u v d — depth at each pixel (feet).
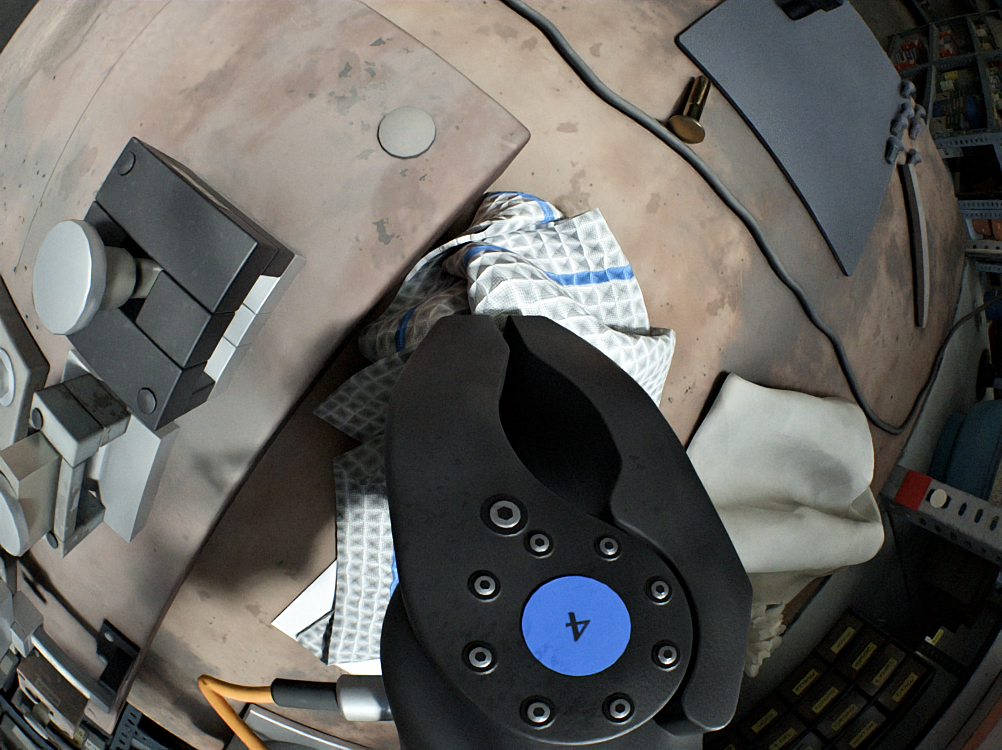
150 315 0.289
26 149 0.314
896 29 4.430
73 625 0.434
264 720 0.718
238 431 0.490
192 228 0.289
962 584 1.150
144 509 0.440
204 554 0.680
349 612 0.732
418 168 0.494
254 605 0.715
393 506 0.247
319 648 0.741
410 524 0.238
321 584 0.735
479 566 0.224
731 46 0.740
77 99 0.337
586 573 0.228
